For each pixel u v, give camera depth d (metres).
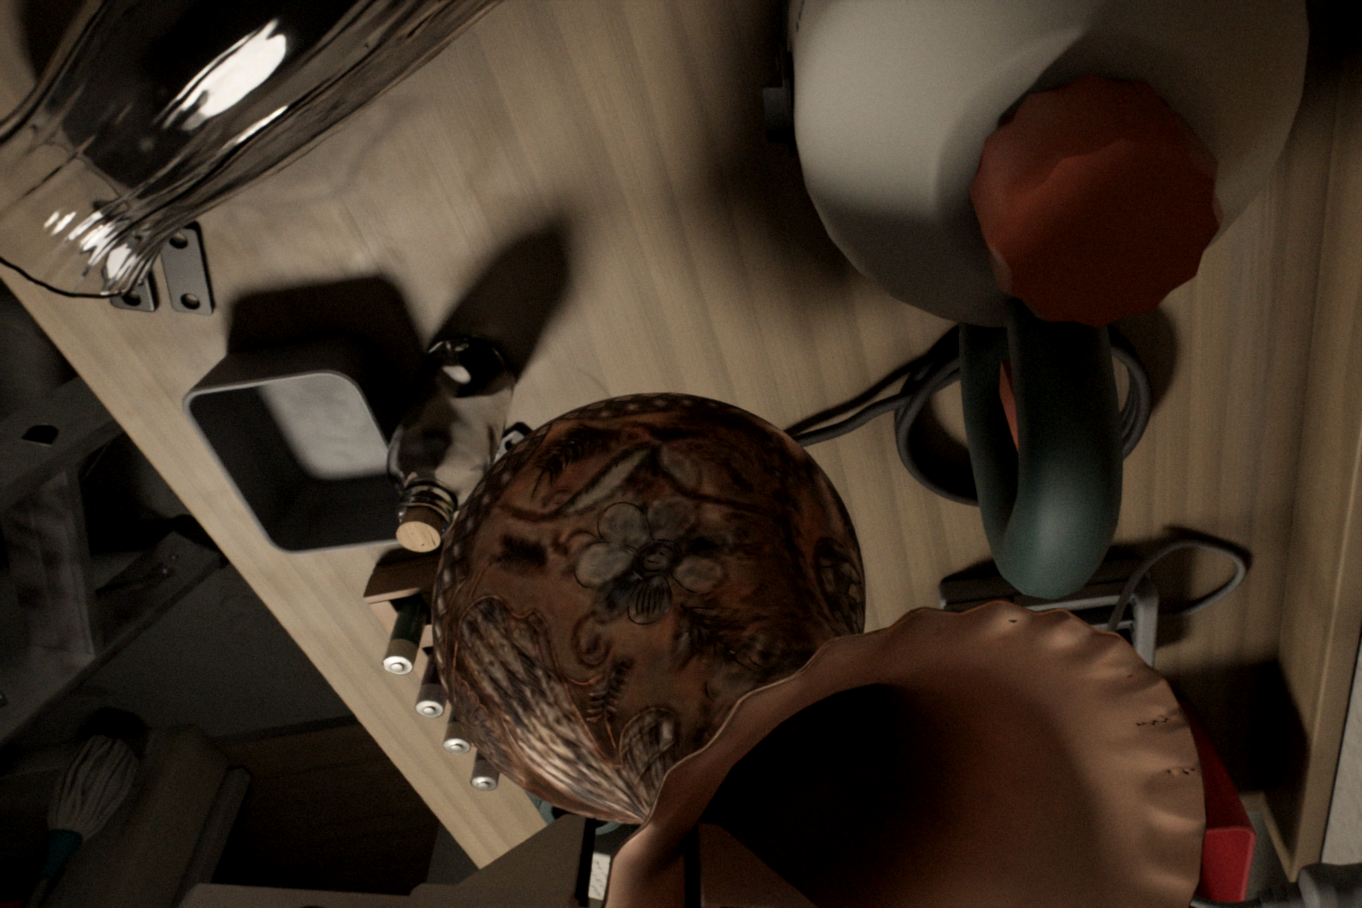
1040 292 0.247
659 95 0.381
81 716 2.102
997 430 0.374
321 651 0.585
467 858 2.058
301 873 2.489
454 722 0.550
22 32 0.369
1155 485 0.498
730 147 0.393
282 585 0.551
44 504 1.327
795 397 0.467
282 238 0.420
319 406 0.469
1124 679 0.205
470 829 0.702
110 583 1.609
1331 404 0.434
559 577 0.284
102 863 1.913
